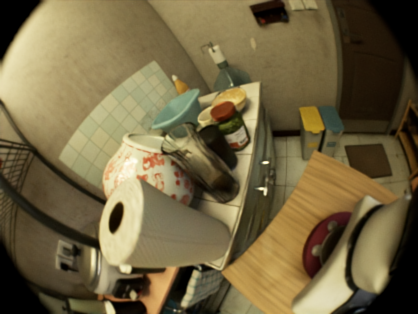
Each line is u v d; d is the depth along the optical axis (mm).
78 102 324
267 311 114
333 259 64
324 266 70
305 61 570
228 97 534
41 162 196
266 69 768
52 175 237
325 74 551
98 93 395
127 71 496
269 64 725
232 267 241
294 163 1010
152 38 577
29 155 145
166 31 655
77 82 299
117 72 452
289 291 131
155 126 537
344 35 225
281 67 702
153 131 658
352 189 180
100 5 203
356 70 343
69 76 258
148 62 590
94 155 403
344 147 757
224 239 214
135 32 470
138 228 86
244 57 755
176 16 575
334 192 214
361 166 558
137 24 460
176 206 151
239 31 594
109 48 380
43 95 173
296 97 839
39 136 186
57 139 261
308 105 835
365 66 255
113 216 123
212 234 183
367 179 154
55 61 170
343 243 67
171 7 506
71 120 308
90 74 342
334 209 192
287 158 1078
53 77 192
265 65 745
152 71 621
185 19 593
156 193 134
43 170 202
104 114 433
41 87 153
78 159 342
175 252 113
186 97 637
